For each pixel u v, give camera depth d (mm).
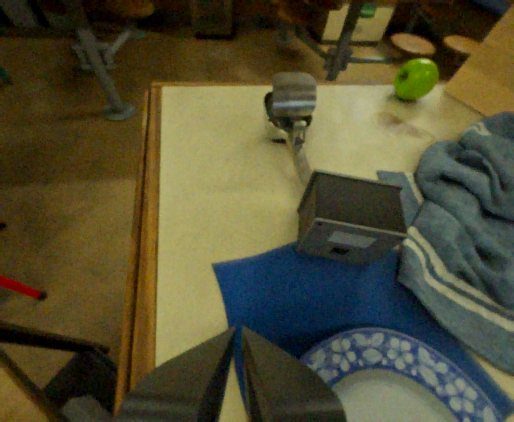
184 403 58
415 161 412
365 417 197
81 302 922
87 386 669
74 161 1308
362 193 244
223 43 2309
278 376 73
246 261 277
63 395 653
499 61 481
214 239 290
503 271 257
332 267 284
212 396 75
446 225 285
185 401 59
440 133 468
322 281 273
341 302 262
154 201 312
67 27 2024
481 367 239
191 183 335
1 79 1646
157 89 455
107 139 1427
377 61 1623
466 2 2525
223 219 307
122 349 224
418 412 202
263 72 2071
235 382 213
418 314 263
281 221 315
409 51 1512
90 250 1040
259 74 2045
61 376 675
